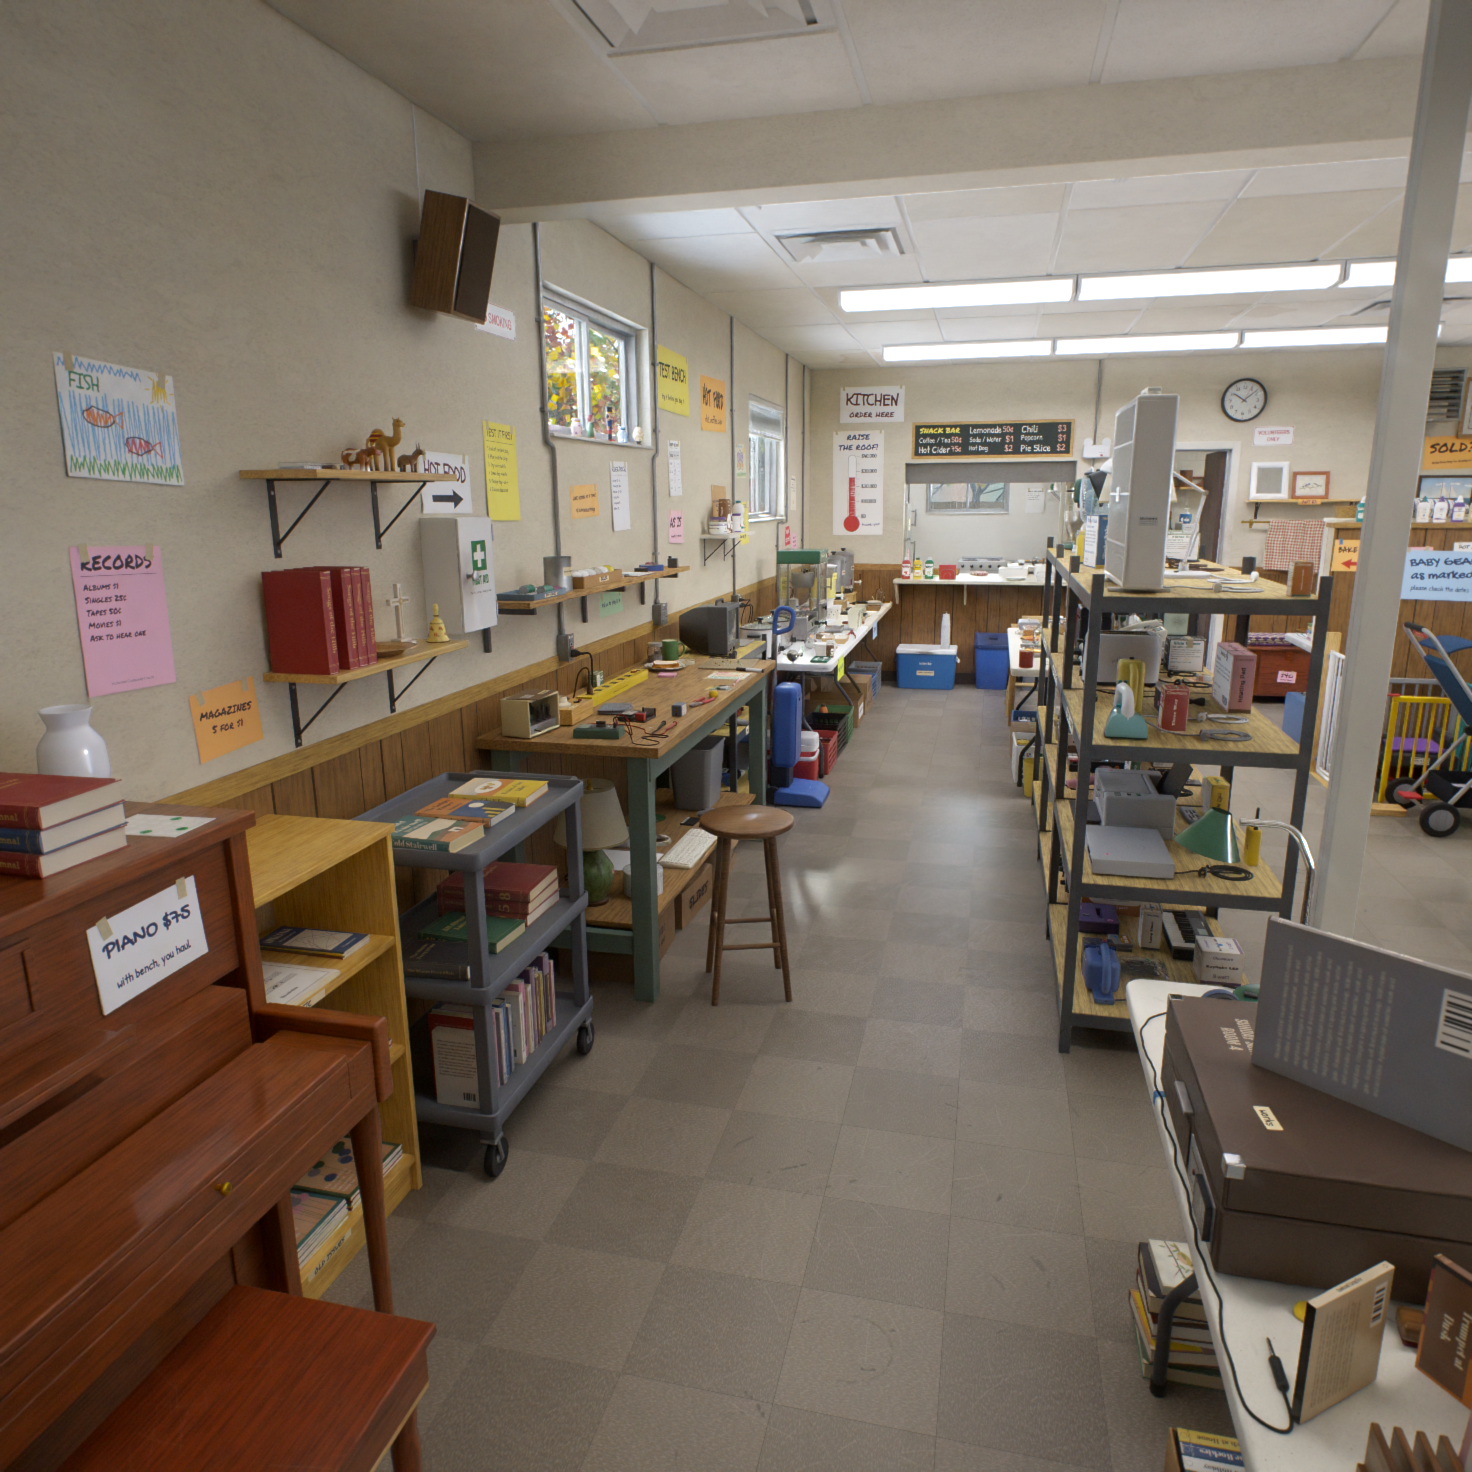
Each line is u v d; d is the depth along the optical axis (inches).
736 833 130.83
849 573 357.29
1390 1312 47.35
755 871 185.68
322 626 92.43
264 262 92.21
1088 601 114.74
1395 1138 49.66
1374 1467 38.46
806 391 351.07
